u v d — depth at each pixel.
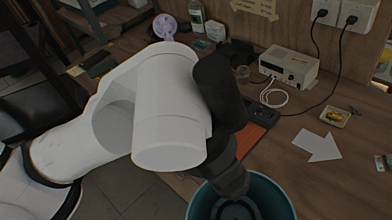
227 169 0.354
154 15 1.630
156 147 0.206
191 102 0.234
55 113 1.903
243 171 0.386
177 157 0.227
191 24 1.326
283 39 1.042
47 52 2.604
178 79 0.240
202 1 1.238
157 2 1.498
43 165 0.308
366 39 0.815
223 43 1.212
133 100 0.306
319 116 0.849
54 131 0.315
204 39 1.258
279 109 0.893
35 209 0.334
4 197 0.312
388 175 0.687
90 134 0.271
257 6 1.025
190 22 1.390
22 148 0.327
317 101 0.893
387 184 0.671
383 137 0.764
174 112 0.219
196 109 0.236
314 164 0.738
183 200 1.367
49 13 2.540
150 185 1.613
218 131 0.288
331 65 0.962
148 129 0.213
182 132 0.212
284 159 0.762
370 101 0.860
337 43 0.892
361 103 0.860
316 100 0.897
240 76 0.968
